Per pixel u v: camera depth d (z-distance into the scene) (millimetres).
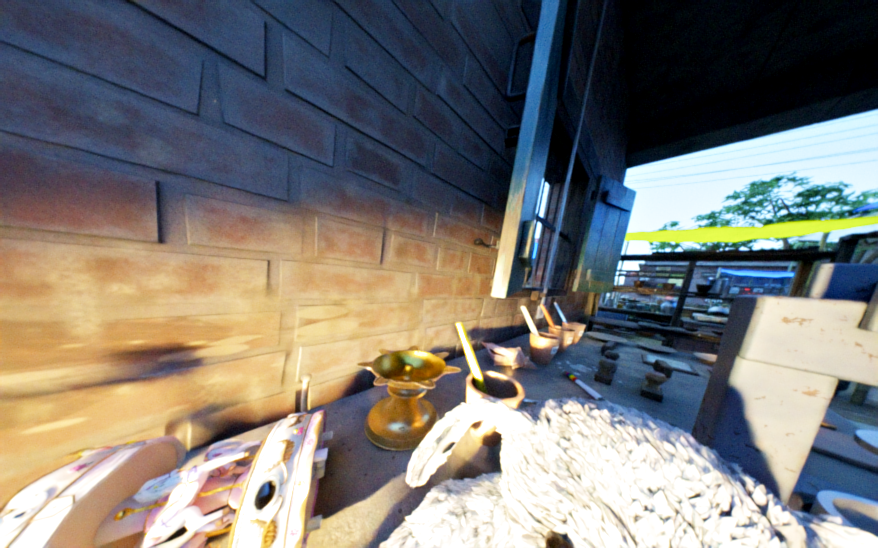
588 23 797
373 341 397
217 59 211
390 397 344
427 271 463
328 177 295
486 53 462
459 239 515
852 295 197
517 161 315
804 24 1054
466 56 427
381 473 223
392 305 413
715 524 62
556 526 74
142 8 178
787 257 1157
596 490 74
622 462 78
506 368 519
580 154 1011
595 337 837
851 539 68
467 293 581
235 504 149
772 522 68
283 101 248
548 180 1350
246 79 225
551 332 678
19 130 154
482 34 445
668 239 2992
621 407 115
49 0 153
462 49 417
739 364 199
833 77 1200
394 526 177
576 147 924
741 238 2582
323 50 266
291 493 135
